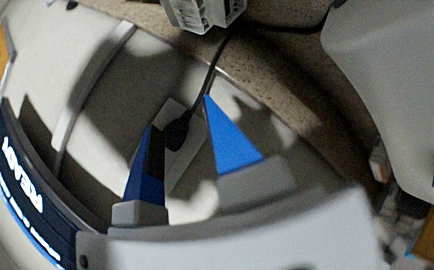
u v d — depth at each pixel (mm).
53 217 98
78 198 169
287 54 190
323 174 233
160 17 164
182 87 193
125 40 171
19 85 127
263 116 210
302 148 222
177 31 169
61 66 156
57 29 144
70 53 158
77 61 163
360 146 227
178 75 191
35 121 148
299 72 197
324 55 144
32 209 88
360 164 229
